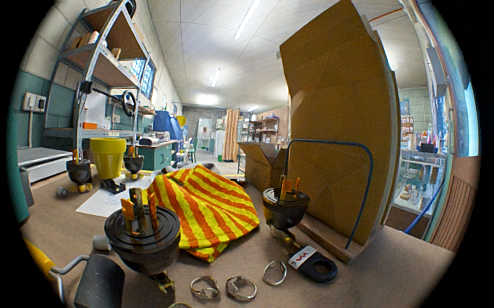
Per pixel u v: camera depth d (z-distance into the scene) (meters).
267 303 0.062
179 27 1.621
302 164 0.202
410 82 1.462
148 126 2.264
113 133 0.706
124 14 0.392
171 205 0.155
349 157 0.126
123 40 0.668
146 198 0.163
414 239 0.069
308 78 0.176
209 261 0.102
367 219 0.100
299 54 0.181
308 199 0.142
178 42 2.047
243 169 3.507
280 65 2.835
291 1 1.049
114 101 1.062
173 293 0.060
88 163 0.151
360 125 0.114
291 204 0.132
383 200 0.109
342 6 0.083
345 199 0.128
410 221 0.492
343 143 0.129
